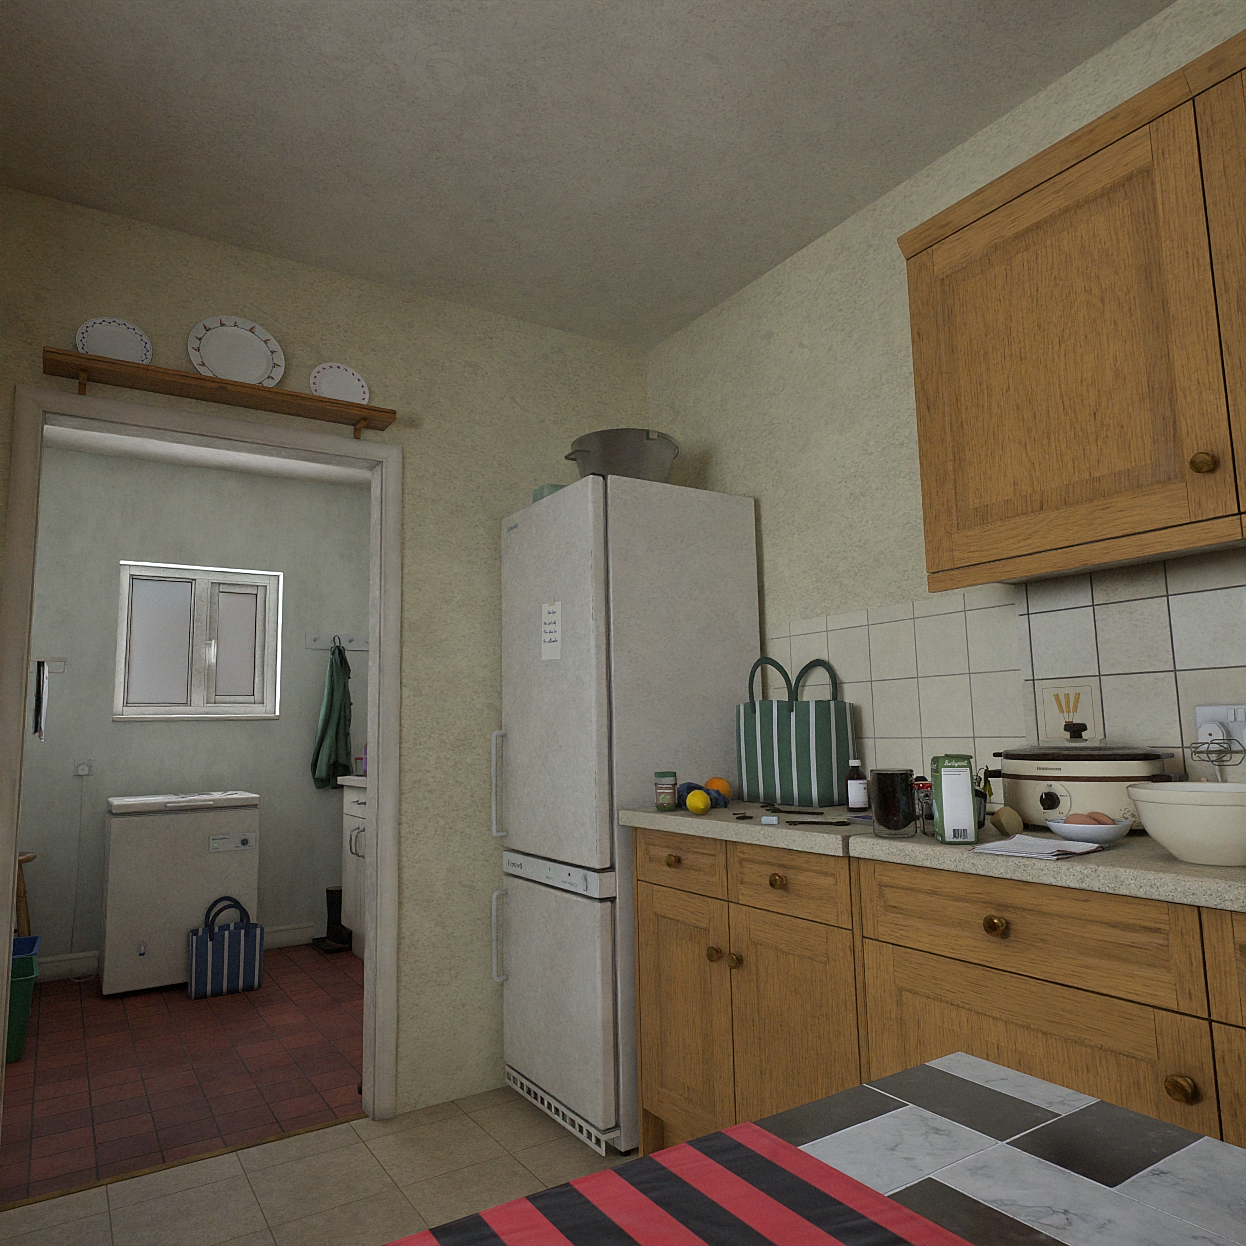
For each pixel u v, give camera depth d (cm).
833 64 197.0
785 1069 183.7
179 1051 317.0
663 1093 218.8
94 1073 297.8
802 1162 62.7
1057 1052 133.3
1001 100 209.6
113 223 246.6
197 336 252.9
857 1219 55.4
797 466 269.9
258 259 267.4
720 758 259.7
